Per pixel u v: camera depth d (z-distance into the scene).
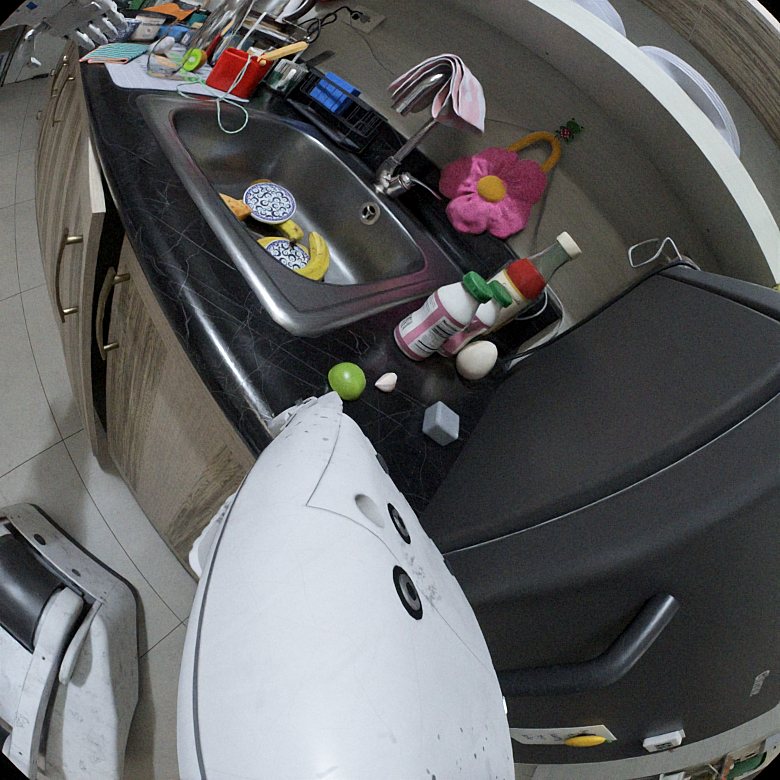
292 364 0.252
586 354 0.379
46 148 0.489
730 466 0.092
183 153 0.272
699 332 0.194
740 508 0.078
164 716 0.437
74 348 0.426
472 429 0.376
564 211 0.549
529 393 0.420
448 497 0.310
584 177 0.501
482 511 0.240
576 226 0.549
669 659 0.110
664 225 0.457
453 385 0.395
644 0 0.183
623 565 0.112
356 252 0.621
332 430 0.069
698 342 0.186
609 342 0.349
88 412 0.489
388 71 0.534
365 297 0.356
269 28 0.484
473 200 0.578
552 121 0.479
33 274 0.704
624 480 0.163
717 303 0.196
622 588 0.114
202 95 0.381
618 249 0.525
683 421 0.144
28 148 0.698
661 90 0.221
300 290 0.295
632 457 0.161
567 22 0.229
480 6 0.349
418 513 0.259
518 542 0.175
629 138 0.419
